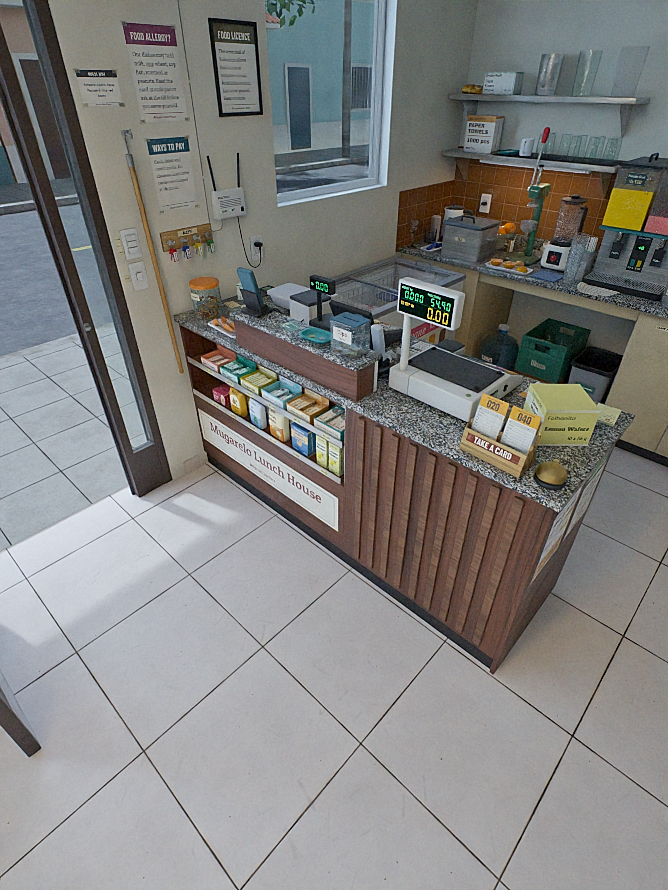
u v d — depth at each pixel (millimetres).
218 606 2107
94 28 1676
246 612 2084
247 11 2021
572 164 2803
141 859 1422
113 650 1943
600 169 2722
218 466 2826
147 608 2098
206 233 2273
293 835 1469
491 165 3332
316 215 2739
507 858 1427
